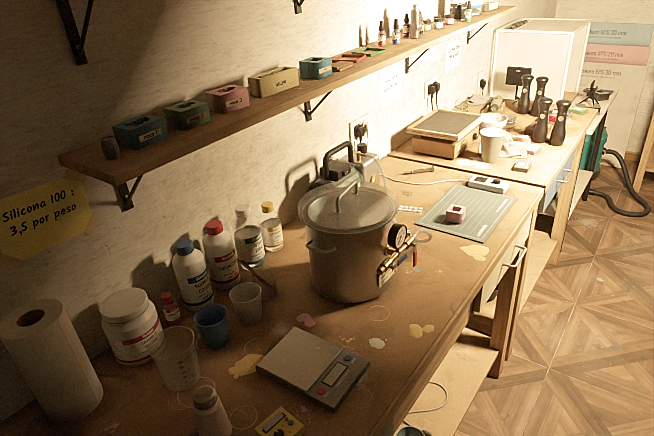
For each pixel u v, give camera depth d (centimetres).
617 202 306.1
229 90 101.1
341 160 148.2
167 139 86.6
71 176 87.0
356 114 160.7
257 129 123.9
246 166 124.1
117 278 100.8
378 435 81.6
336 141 155.1
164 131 86.7
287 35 123.9
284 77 109.4
